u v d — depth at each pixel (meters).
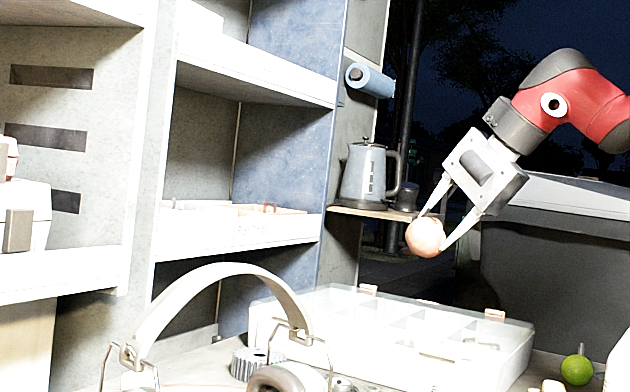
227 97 1.429
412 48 8.632
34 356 0.924
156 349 1.330
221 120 1.479
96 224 0.876
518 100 1.065
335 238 2.405
